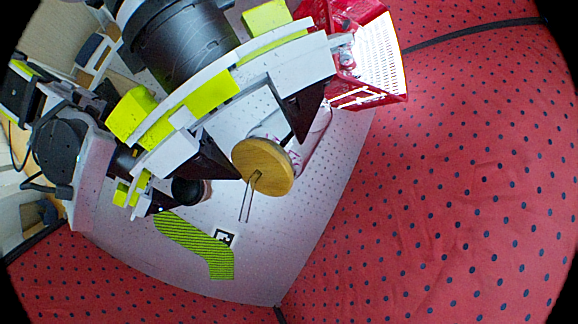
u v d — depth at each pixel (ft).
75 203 0.188
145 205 0.655
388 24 1.108
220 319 1.215
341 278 1.322
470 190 0.689
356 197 1.673
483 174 0.621
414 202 1.080
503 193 0.445
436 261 0.720
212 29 0.194
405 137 1.394
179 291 1.279
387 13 1.060
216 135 1.346
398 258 0.983
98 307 0.425
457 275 0.540
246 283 1.605
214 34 0.200
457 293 0.473
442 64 1.112
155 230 1.215
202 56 0.206
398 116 1.563
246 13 0.244
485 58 0.589
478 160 0.679
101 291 0.574
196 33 0.180
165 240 1.257
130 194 0.583
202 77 0.220
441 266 0.670
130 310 0.666
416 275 0.792
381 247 1.160
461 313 0.368
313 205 1.799
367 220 1.419
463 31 0.749
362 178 1.714
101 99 0.624
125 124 0.223
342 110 1.762
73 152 0.210
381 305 0.870
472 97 0.773
